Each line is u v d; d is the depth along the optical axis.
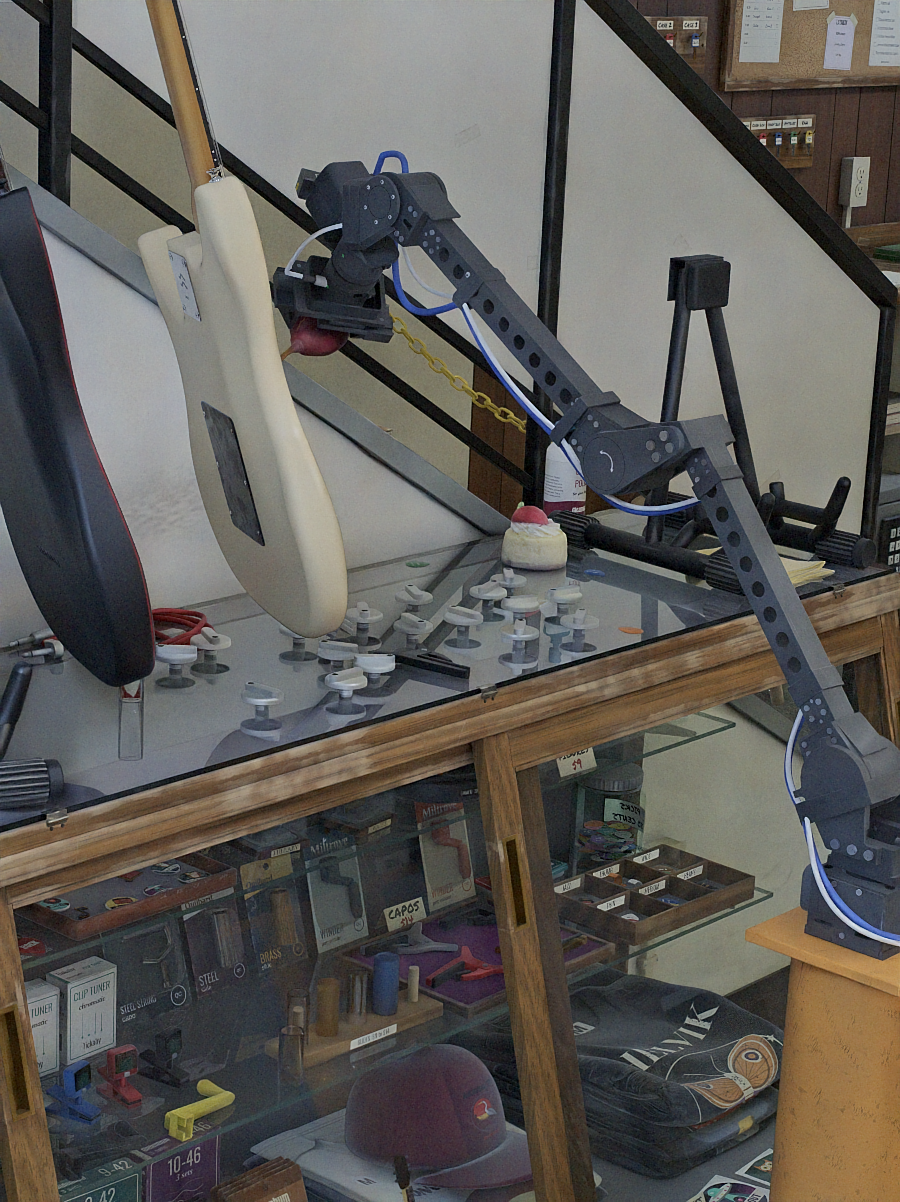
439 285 3.338
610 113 3.522
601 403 2.571
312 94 3.095
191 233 2.425
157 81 2.911
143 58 2.888
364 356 3.256
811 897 2.435
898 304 5.571
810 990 2.429
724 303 3.095
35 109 2.786
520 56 3.360
